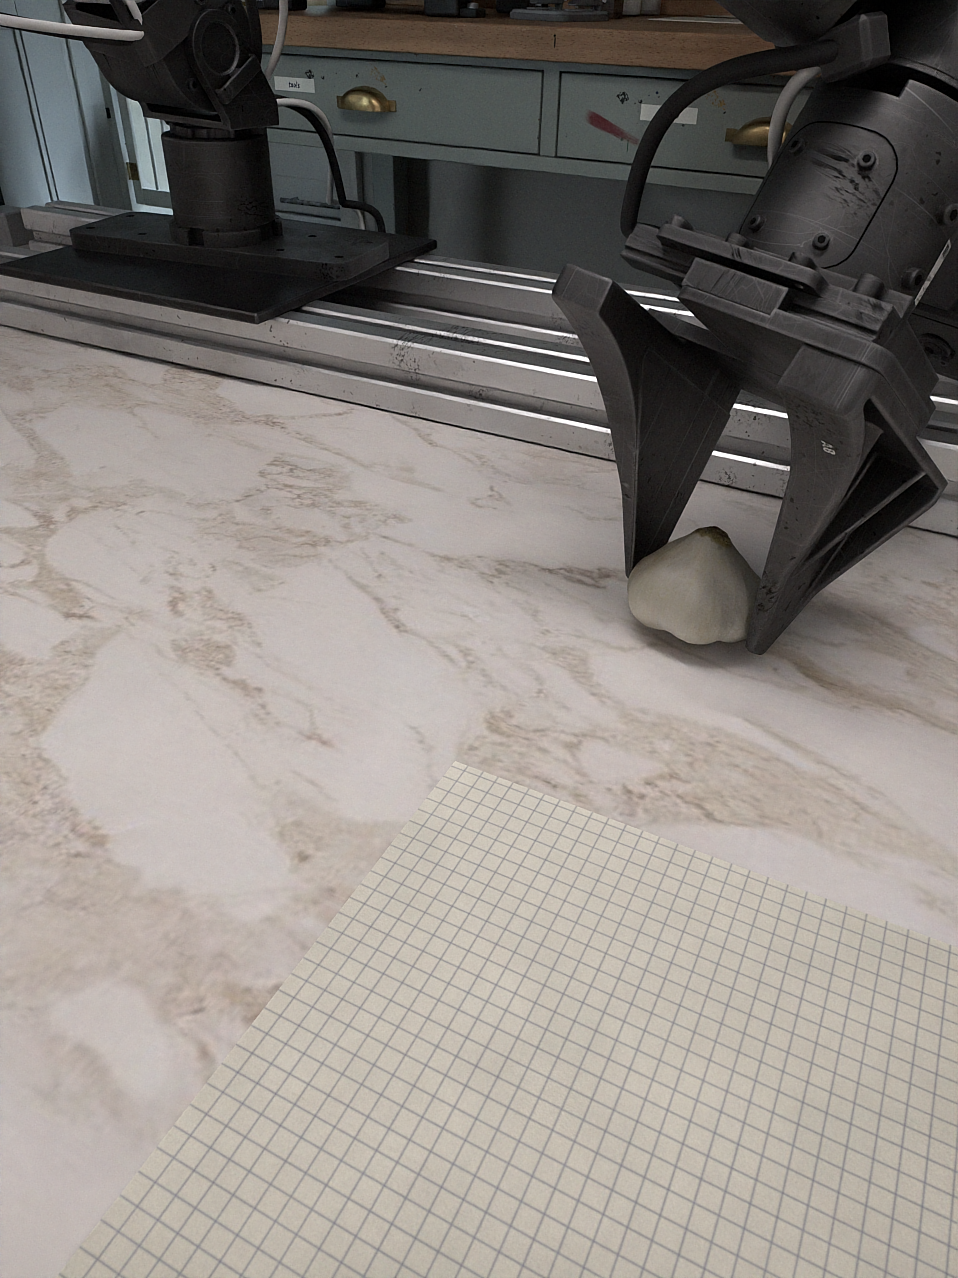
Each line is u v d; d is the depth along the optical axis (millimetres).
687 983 220
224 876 244
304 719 296
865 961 226
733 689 312
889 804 269
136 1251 172
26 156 2321
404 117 1354
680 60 1122
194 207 555
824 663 325
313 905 237
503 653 326
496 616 345
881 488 284
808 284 228
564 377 444
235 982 218
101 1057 203
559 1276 170
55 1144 188
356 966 222
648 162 294
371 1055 204
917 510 297
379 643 330
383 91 1350
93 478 432
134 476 435
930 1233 177
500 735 291
